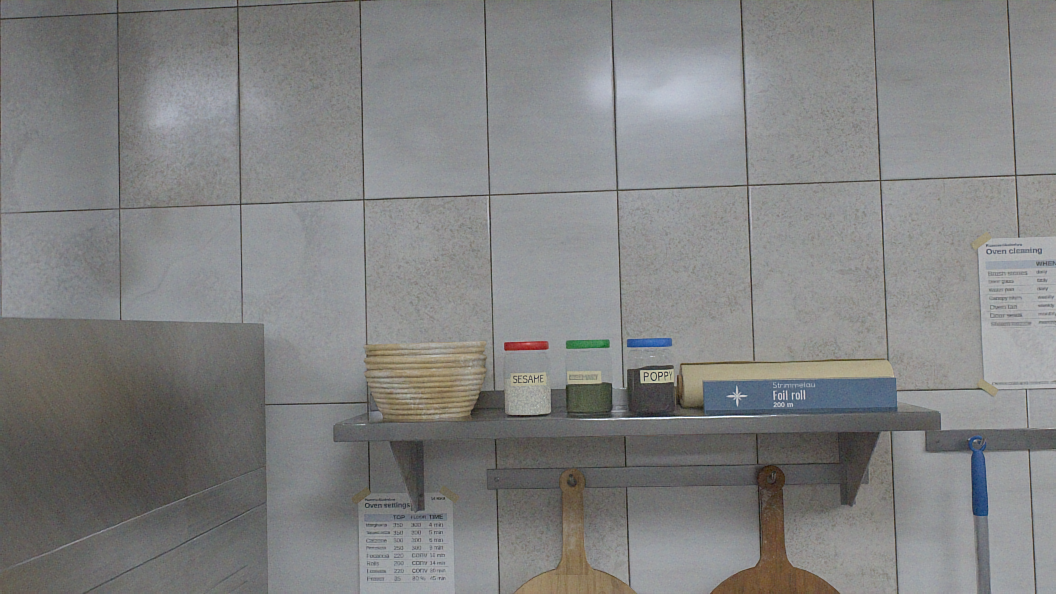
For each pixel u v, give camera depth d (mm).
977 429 1928
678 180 1997
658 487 1975
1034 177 1946
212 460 1714
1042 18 1957
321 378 2035
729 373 1840
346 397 2029
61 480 1239
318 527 2023
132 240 2075
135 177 2081
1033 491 1922
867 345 1957
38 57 2107
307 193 2052
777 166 1984
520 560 1989
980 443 1859
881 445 1947
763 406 1721
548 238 2012
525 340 2007
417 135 2040
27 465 1167
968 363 1941
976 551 1874
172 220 2071
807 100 1985
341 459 2025
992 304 1939
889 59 1976
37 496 1186
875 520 1942
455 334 2018
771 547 1910
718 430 1685
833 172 1975
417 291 2027
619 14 2019
